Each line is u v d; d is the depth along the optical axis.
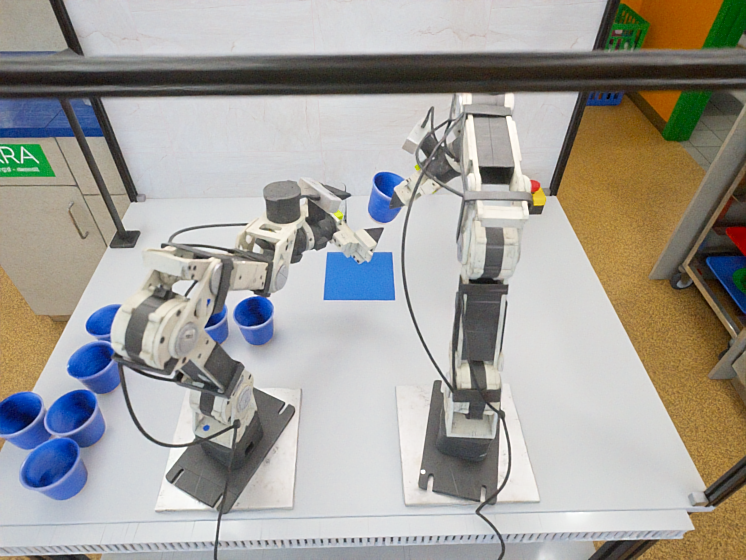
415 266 1.216
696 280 1.985
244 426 0.804
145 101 1.220
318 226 0.879
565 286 1.166
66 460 0.835
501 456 0.858
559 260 1.230
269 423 0.893
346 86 0.307
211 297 0.612
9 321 2.028
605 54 0.310
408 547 1.208
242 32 1.114
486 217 0.632
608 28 1.108
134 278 1.188
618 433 0.900
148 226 1.329
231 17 1.092
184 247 0.634
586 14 1.104
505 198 0.642
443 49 1.149
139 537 0.779
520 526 0.790
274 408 0.915
